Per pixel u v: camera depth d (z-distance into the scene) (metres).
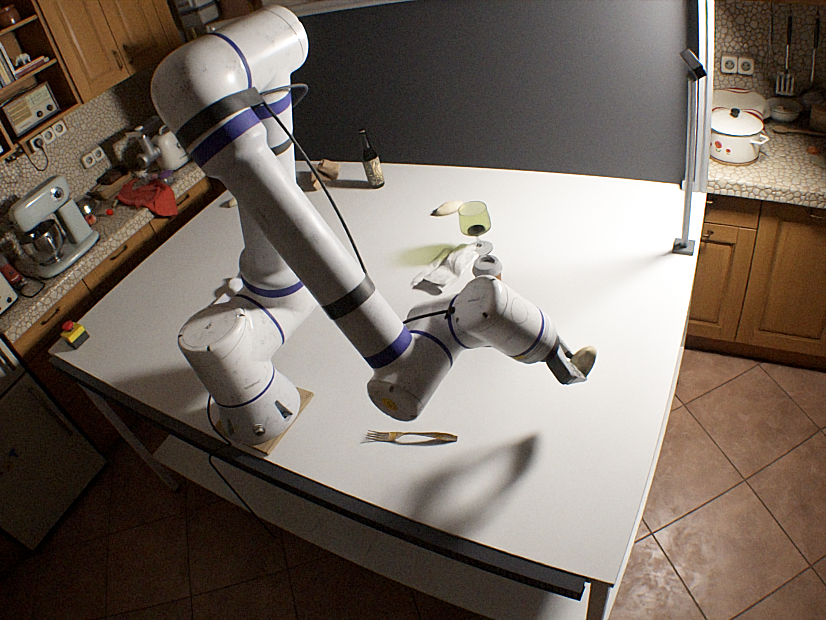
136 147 3.033
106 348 1.672
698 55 1.387
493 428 1.150
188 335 1.125
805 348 1.964
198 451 2.173
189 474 2.087
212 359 1.089
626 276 1.413
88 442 2.365
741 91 1.926
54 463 2.202
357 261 1.727
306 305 1.262
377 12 1.776
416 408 0.882
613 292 1.379
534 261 1.542
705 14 1.276
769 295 1.916
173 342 1.617
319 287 0.834
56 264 2.219
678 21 1.353
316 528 1.804
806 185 1.566
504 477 1.054
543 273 1.494
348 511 1.081
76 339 1.699
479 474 1.072
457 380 1.274
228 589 1.903
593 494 0.980
